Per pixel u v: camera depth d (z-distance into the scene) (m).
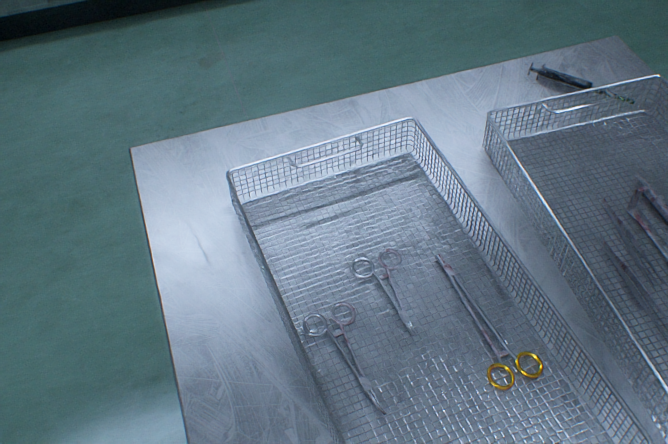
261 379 0.728
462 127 0.966
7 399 1.659
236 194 0.816
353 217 0.867
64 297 1.843
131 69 2.459
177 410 1.629
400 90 1.020
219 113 2.296
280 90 2.363
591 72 1.034
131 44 2.554
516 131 0.941
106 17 2.647
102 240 1.964
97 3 2.596
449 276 0.795
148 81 2.414
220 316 0.780
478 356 0.738
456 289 0.785
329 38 2.544
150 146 0.959
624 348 0.740
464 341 0.747
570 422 0.689
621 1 2.641
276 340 0.758
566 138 0.942
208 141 0.962
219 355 0.748
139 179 0.919
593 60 1.052
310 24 2.603
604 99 0.995
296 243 0.838
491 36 2.524
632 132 0.946
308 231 0.852
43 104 2.351
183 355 0.749
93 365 1.711
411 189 0.894
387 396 0.712
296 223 0.863
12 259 1.930
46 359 1.725
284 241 0.842
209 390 0.722
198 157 0.943
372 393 0.705
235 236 0.853
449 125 0.969
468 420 0.693
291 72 2.423
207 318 0.778
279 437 0.688
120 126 2.269
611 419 0.668
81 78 2.435
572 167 0.911
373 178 0.904
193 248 0.843
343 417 0.699
